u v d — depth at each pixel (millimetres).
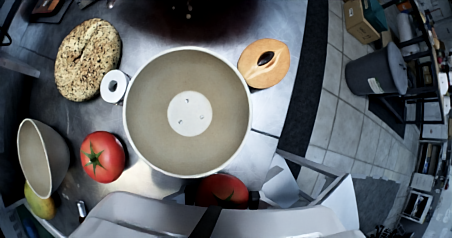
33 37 126
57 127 151
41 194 85
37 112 139
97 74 142
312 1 1230
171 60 134
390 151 1451
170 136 171
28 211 94
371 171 1347
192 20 192
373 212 1406
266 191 831
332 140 1214
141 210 102
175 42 188
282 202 848
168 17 187
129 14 176
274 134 208
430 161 1464
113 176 136
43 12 112
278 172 856
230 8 202
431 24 493
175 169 127
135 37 179
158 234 85
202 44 194
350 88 1245
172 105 183
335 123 1223
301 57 1169
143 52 181
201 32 194
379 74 858
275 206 139
